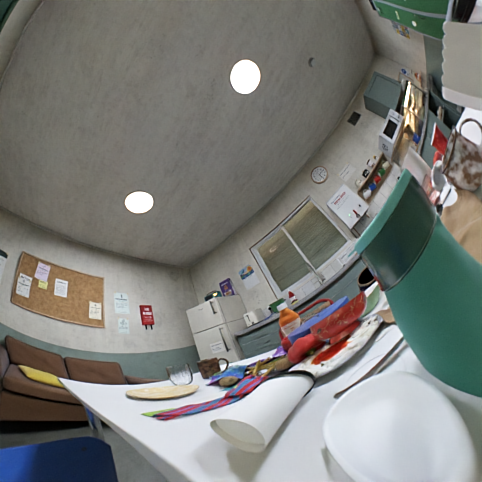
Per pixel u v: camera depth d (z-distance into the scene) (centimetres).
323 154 214.0
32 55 101.4
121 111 143.7
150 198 192.2
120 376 71.9
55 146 143.8
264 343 103.0
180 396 14.1
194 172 192.7
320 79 167.2
